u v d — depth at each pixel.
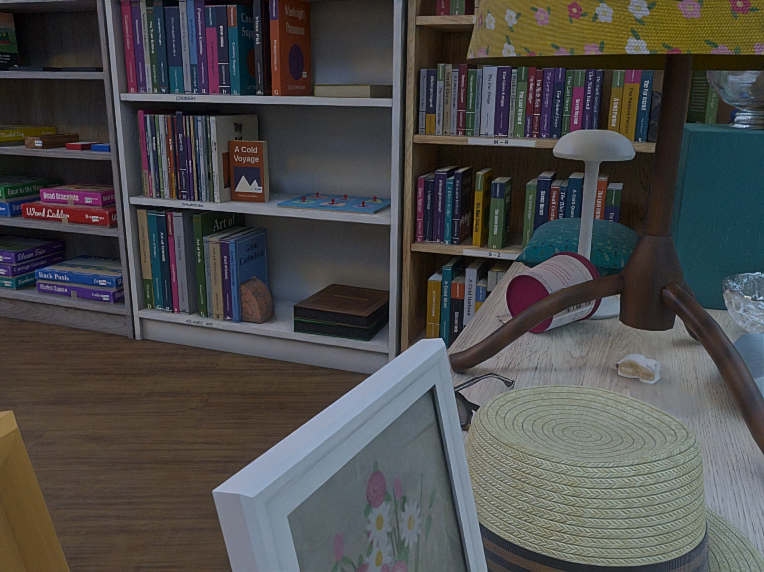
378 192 2.166
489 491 0.526
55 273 2.359
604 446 0.534
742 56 0.964
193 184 2.087
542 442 0.537
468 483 0.406
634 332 1.082
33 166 2.610
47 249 2.560
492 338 0.889
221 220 2.211
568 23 0.576
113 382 1.958
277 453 0.276
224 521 0.253
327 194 2.227
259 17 1.882
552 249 1.325
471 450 0.553
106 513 1.365
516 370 0.932
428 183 1.859
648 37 0.524
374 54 2.059
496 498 0.520
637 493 0.485
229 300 2.150
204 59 1.975
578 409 0.591
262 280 2.269
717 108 1.791
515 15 0.622
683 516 0.499
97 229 2.228
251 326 2.124
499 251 1.818
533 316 0.867
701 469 0.516
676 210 1.225
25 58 2.495
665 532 0.492
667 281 0.803
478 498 0.536
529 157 1.983
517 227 2.046
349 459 0.306
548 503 0.494
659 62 1.018
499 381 0.896
